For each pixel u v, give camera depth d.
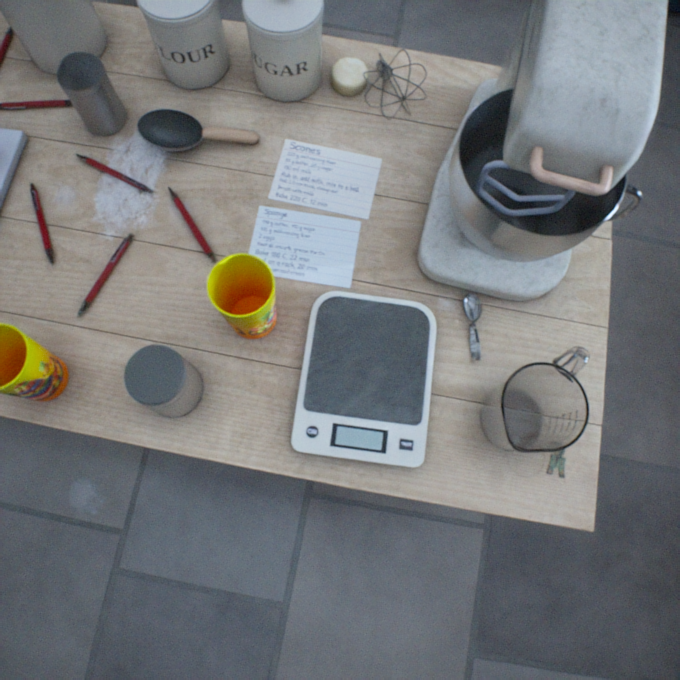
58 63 0.853
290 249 0.807
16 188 0.824
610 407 1.647
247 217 0.820
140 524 1.521
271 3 0.740
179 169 0.839
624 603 1.497
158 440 0.729
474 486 0.725
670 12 2.080
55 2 0.759
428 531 1.538
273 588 1.487
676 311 1.737
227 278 0.707
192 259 0.800
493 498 0.721
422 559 1.517
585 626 1.479
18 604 1.453
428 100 0.885
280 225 0.817
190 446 0.729
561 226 0.748
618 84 0.487
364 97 0.853
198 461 1.572
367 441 0.716
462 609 1.485
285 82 0.830
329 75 0.893
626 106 0.488
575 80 0.488
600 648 1.464
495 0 2.062
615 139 0.499
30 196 0.821
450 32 2.010
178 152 0.847
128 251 0.800
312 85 0.862
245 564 1.502
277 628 1.460
